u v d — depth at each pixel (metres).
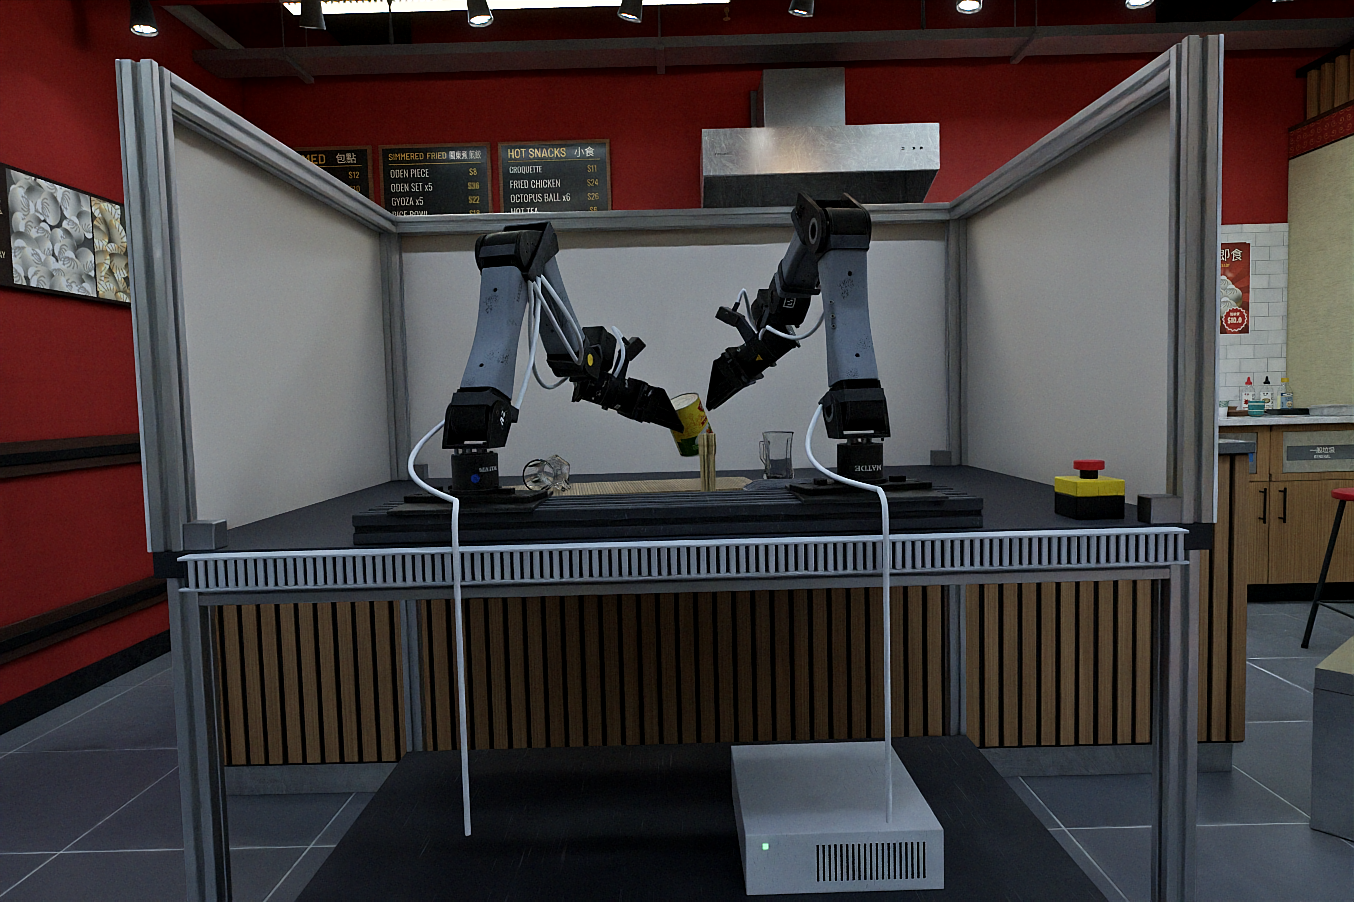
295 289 1.537
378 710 2.291
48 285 3.062
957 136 4.527
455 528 1.041
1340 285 4.193
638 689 2.279
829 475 1.122
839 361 1.187
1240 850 1.943
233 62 4.098
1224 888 1.799
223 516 1.273
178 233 1.107
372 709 2.280
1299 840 1.979
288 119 4.533
